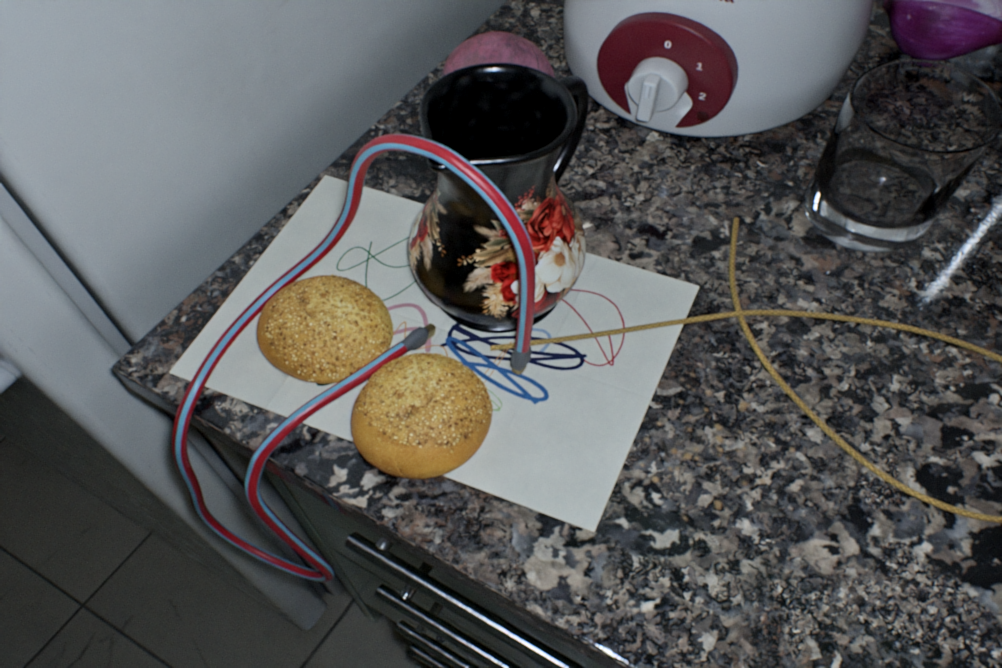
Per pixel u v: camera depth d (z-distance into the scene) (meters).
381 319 0.478
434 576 0.699
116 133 0.467
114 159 0.475
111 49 0.437
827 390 0.475
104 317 0.550
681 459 0.454
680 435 0.462
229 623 1.262
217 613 1.270
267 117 0.567
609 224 0.546
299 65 0.568
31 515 1.363
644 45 0.517
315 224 0.551
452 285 0.453
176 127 0.502
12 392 0.648
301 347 0.463
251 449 0.466
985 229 0.536
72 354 0.524
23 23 0.390
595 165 0.575
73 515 1.362
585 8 0.549
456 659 0.753
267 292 0.501
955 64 0.622
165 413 0.645
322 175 0.576
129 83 0.457
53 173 0.445
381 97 0.671
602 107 0.606
